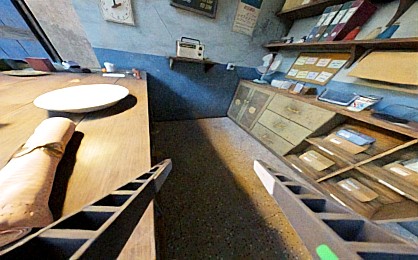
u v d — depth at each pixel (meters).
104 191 0.172
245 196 0.915
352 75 0.841
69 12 0.790
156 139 1.378
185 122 1.813
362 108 0.774
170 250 0.615
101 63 1.031
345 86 1.004
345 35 0.881
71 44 0.897
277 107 1.213
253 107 1.498
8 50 0.826
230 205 0.844
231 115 1.972
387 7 0.780
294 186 0.061
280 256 0.646
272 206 0.874
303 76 1.258
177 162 1.122
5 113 0.304
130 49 1.027
